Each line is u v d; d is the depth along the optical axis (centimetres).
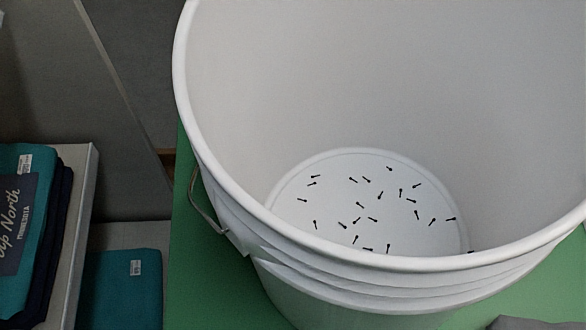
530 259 35.7
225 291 69.1
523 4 48.2
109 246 140.8
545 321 67.1
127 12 191.1
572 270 69.7
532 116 52.6
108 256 133.0
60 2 79.3
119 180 126.4
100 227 143.0
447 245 70.5
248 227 37.0
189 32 40.1
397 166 75.4
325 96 66.3
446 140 68.1
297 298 50.8
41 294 91.8
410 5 54.9
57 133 108.7
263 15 50.5
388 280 35.2
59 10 80.6
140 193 132.5
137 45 185.1
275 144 67.6
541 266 69.9
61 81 94.7
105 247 140.7
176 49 38.9
